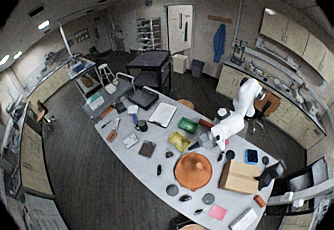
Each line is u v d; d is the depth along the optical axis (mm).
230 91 2244
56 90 3315
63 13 1171
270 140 1654
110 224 940
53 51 2595
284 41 906
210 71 2905
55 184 1160
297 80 1187
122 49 4802
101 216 1003
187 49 4609
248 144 907
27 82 1979
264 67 1752
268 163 721
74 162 1546
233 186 581
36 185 673
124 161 880
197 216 571
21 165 549
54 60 2863
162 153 926
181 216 1081
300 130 1238
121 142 1000
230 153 855
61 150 1677
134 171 825
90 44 4018
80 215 919
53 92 3177
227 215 534
